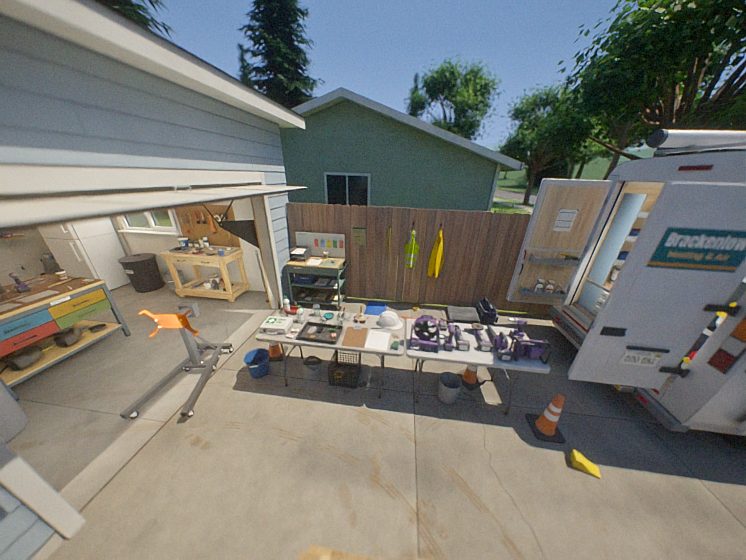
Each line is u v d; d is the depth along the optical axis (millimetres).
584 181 2825
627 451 2140
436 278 4193
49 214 943
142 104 1765
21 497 1308
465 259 3983
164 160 1955
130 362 2929
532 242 3185
